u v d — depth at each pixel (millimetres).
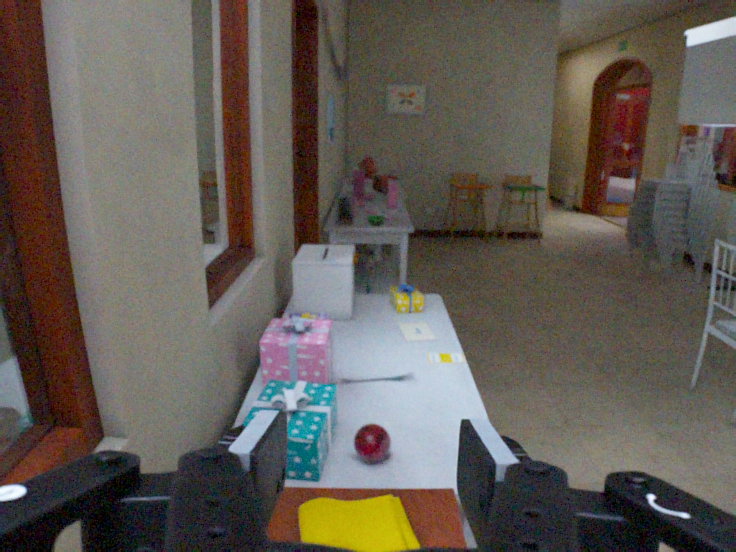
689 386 2846
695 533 69
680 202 4686
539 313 4031
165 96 766
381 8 5870
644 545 84
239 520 62
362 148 6386
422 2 5854
